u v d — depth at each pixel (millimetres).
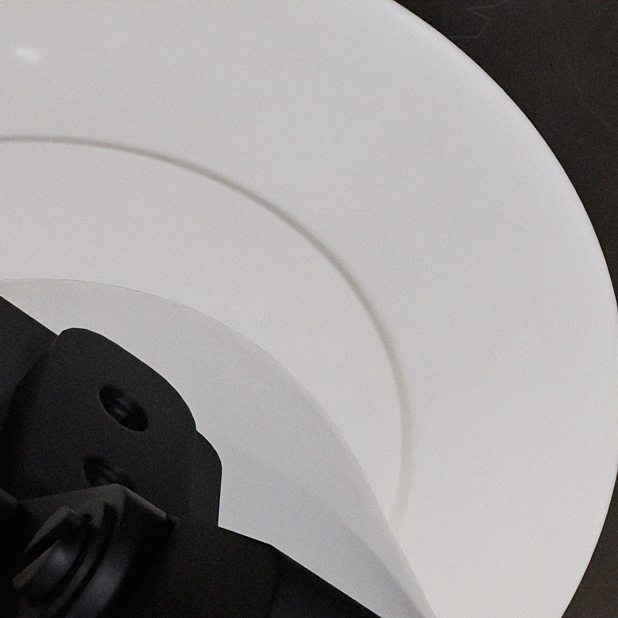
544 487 237
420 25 190
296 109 196
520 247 212
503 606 248
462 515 239
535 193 207
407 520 240
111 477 133
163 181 203
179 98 192
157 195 204
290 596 74
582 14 219
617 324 221
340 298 218
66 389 137
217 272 214
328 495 176
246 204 207
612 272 245
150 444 140
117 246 210
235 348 189
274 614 73
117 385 143
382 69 193
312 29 188
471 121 199
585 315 219
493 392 227
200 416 173
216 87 192
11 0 179
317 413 194
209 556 84
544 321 220
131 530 93
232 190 205
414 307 218
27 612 95
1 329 151
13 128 191
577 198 209
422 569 244
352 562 170
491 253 212
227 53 189
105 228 207
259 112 195
